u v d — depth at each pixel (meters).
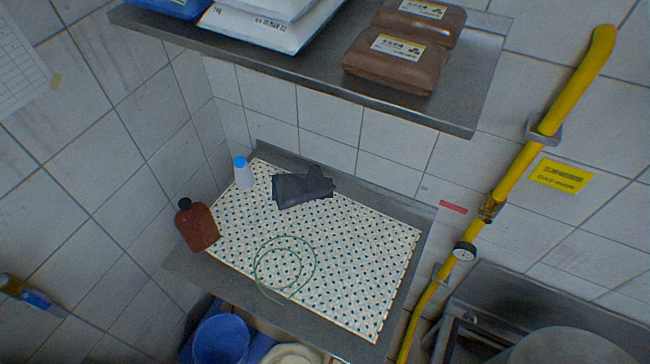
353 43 0.558
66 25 0.703
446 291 1.488
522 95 0.733
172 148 1.113
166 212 1.202
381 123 0.960
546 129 0.692
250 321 1.569
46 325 0.921
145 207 1.099
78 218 0.892
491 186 0.952
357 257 1.038
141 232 1.124
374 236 1.079
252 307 0.953
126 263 1.113
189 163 1.219
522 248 1.079
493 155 0.875
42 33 0.670
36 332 0.901
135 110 0.931
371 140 1.025
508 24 0.638
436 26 0.591
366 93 0.554
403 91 0.554
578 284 1.087
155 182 1.100
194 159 1.236
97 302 1.059
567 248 0.996
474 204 1.031
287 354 1.337
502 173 0.904
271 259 1.030
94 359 1.140
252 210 1.127
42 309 0.892
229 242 1.060
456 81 0.575
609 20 0.578
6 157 0.691
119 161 0.944
